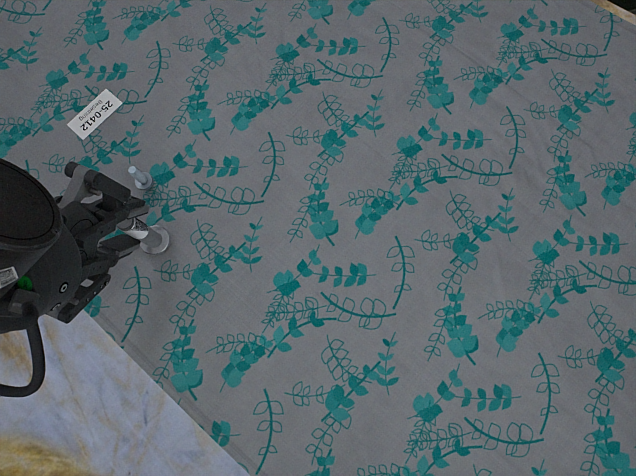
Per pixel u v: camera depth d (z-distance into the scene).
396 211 0.484
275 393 0.437
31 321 0.197
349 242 0.475
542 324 0.454
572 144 0.505
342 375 0.441
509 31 0.543
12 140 0.505
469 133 0.508
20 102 0.517
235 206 0.485
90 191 0.316
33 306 0.223
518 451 0.423
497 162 0.499
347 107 0.516
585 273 0.467
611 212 0.484
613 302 0.459
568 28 0.544
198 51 0.534
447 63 0.531
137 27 0.543
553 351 0.447
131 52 0.534
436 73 0.527
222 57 0.532
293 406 0.434
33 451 0.423
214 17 0.546
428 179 0.493
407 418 0.431
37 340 0.244
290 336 0.450
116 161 0.498
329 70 0.528
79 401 0.435
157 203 0.486
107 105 0.514
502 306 0.458
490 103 0.517
